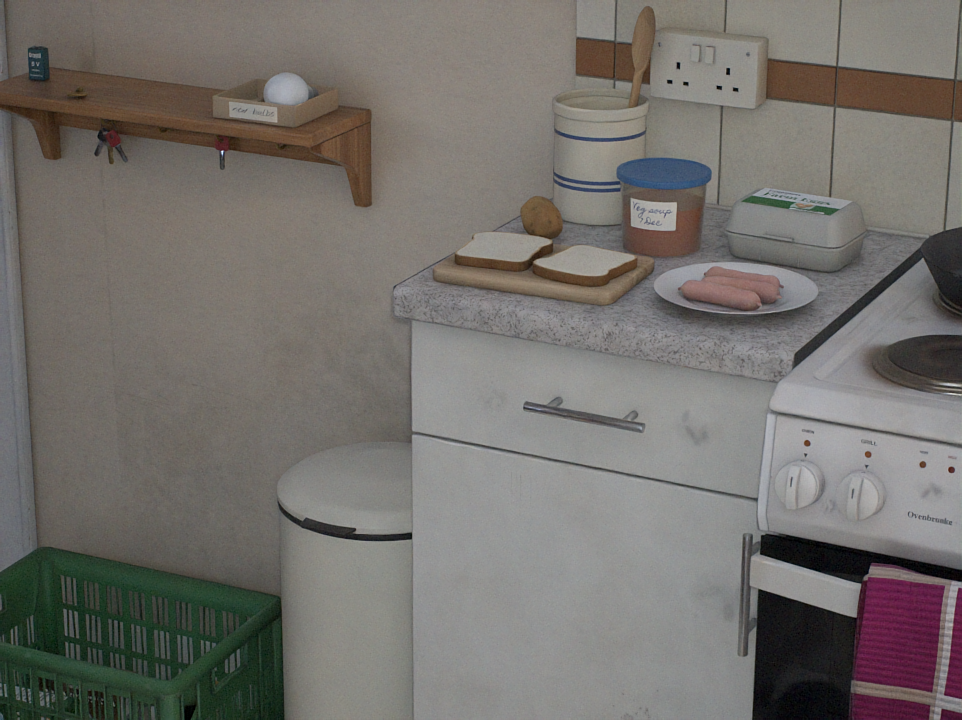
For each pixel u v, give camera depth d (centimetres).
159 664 380.3
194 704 347.9
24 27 362.7
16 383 381.4
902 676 246.4
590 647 293.0
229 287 359.6
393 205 342.1
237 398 365.2
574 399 283.6
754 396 272.6
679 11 312.2
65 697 364.9
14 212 373.2
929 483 247.1
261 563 372.6
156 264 364.6
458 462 293.8
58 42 360.7
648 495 282.8
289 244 352.3
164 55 352.5
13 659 351.1
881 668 246.9
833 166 308.8
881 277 290.5
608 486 285.0
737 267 288.3
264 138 328.2
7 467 388.3
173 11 349.5
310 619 328.8
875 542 251.3
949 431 245.7
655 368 277.3
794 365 265.4
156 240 363.3
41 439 385.7
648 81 317.2
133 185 362.2
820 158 309.3
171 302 365.5
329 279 350.9
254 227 354.3
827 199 296.6
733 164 315.1
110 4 354.2
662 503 282.3
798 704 262.7
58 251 372.6
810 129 308.7
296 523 325.7
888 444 248.5
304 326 355.5
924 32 298.0
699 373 274.9
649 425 280.0
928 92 300.1
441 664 304.1
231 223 356.0
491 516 293.9
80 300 373.5
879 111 304.3
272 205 351.7
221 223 356.8
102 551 386.9
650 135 319.4
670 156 319.0
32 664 349.8
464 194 336.2
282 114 328.7
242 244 356.2
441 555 299.1
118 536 384.4
